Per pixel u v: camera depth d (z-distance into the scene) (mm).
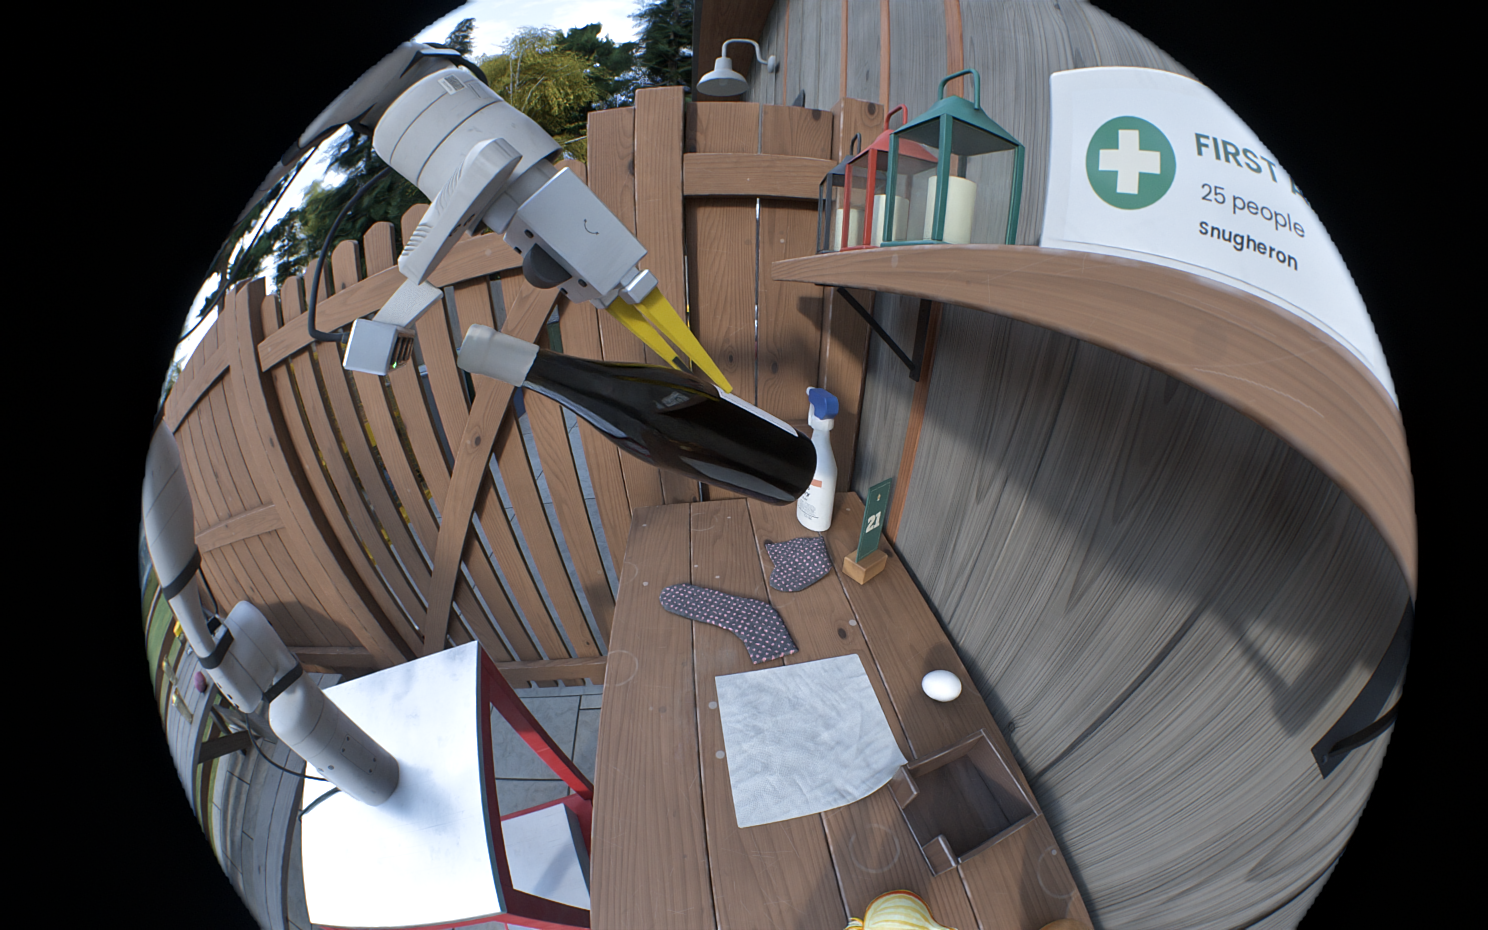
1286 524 154
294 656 266
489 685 617
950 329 574
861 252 276
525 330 677
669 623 640
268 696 202
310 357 535
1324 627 118
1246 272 77
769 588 713
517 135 112
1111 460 334
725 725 501
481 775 422
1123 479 323
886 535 920
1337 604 107
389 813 337
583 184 151
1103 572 360
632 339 734
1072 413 376
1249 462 185
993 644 566
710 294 744
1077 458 381
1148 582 303
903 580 739
